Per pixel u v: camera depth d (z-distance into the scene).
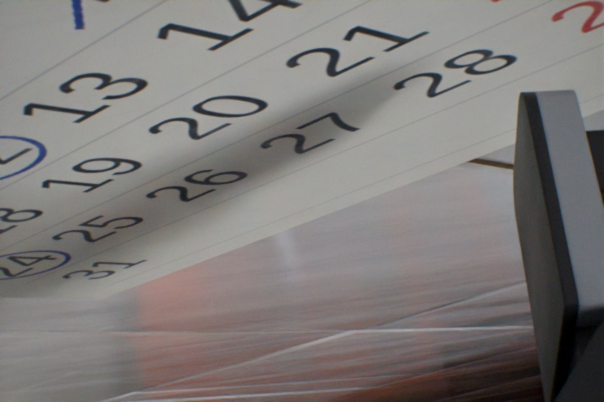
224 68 0.170
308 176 0.232
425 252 0.336
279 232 0.282
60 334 0.365
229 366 0.511
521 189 0.163
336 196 0.251
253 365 0.517
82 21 0.146
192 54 0.163
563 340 0.137
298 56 0.170
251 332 0.427
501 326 0.537
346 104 0.195
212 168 0.216
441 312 0.455
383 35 0.168
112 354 0.419
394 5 0.158
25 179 0.203
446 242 0.328
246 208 0.248
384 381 0.690
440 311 0.452
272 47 0.165
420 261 0.348
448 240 0.326
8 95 0.165
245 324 0.401
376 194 0.255
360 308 0.411
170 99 0.178
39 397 0.503
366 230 0.296
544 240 0.145
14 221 0.227
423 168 0.241
